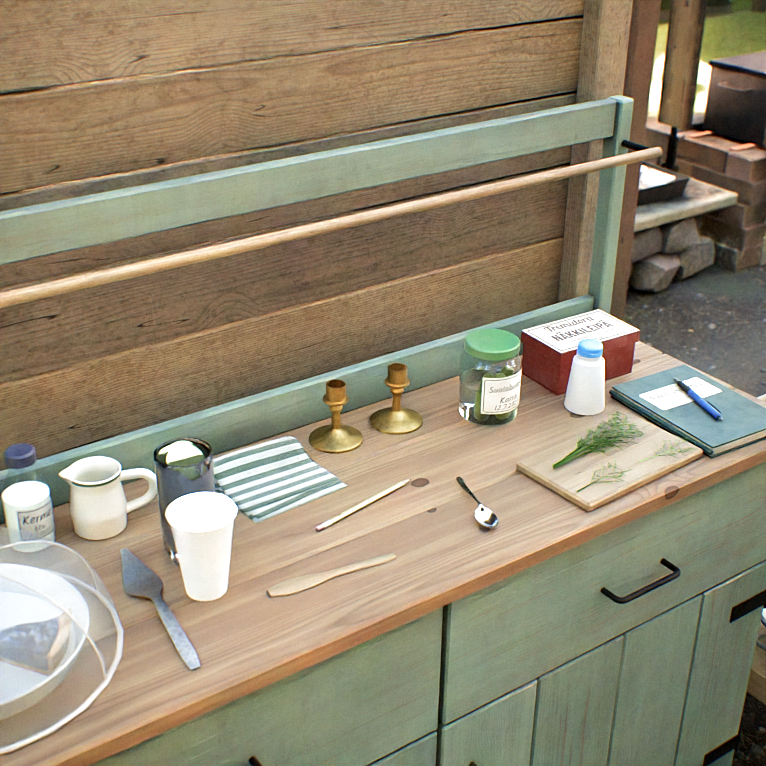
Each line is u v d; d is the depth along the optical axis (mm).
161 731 1248
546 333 1900
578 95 2004
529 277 2119
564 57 1964
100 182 1568
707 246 4542
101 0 1475
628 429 1724
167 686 1276
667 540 1705
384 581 1445
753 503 1807
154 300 1686
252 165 1561
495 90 1904
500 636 1557
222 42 1593
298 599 1411
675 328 4178
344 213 1831
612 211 1975
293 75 1676
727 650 1942
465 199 1675
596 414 1824
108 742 1210
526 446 1736
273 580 1444
